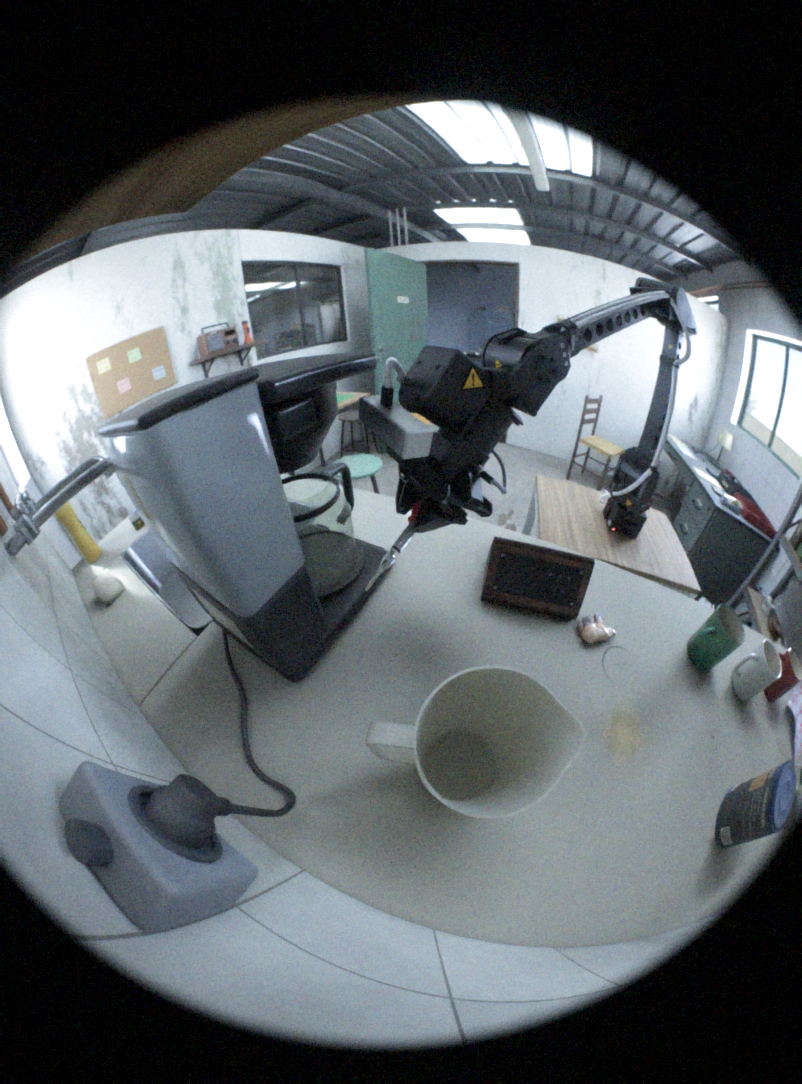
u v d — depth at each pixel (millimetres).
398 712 318
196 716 312
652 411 360
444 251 1670
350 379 2632
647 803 179
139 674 349
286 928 79
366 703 328
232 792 247
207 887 56
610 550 524
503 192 892
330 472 391
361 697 334
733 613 241
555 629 375
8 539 181
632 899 87
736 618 234
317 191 888
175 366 1181
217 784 251
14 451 475
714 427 1350
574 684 315
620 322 212
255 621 244
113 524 1230
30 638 139
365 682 347
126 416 136
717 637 238
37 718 83
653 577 469
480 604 418
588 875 141
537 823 207
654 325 1196
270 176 534
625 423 2057
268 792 251
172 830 74
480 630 387
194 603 663
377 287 1662
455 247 1593
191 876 55
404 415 222
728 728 190
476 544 507
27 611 161
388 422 218
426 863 194
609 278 1129
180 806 85
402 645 381
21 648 113
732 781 127
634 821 170
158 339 978
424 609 419
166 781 190
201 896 50
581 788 223
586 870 147
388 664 363
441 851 202
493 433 261
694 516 1114
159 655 376
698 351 1038
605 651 339
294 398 211
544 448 2764
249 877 86
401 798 248
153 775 179
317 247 1416
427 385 215
